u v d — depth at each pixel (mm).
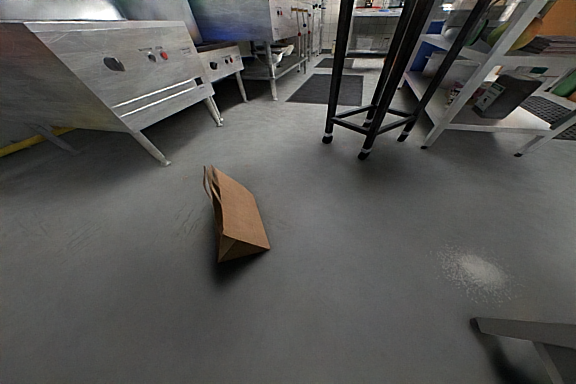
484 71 718
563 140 1169
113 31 612
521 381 391
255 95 1841
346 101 1700
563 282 538
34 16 555
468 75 1251
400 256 596
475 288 525
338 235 653
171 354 421
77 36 538
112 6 687
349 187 839
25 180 871
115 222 693
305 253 603
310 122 1364
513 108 885
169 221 696
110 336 444
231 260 585
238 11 1196
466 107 1093
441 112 1033
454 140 1166
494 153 1054
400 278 545
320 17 3259
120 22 625
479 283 535
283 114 1477
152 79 763
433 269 565
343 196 796
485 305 494
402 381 390
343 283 534
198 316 475
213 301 500
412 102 1696
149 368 404
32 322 465
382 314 479
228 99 1748
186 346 431
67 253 601
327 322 466
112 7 685
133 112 722
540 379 393
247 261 582
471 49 809
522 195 803
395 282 537
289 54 2618
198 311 483
